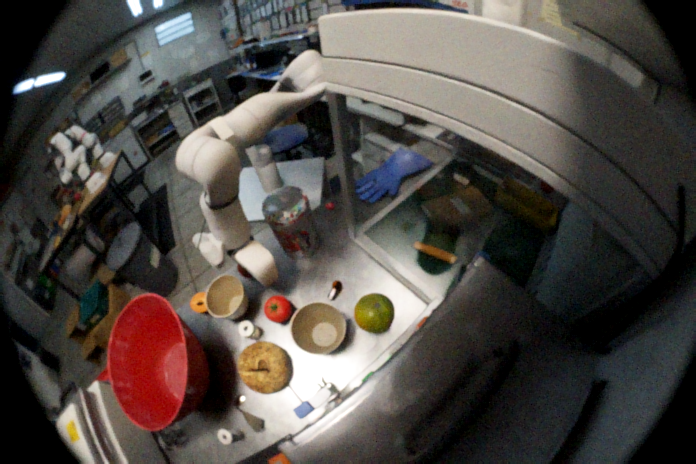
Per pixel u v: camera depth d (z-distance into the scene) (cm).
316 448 8.7
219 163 24.5
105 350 91.1
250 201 91.2
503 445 7.0
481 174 66.9
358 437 9.2
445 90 16.3
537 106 11.0
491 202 58.7
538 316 12.4
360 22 16.9
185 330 29.3
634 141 5.5
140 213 203.9
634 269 8.6
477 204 55.9
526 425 7.5
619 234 9.0
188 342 27.8
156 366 31.8
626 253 11.5
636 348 6.1
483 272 15.5
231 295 46.1
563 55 7.0
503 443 7.1
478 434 8.1
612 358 9.0
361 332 41.3
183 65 268.7
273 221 41.9
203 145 24.0
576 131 9.5
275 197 45.3
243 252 39.3
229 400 31.5
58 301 106.2
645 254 6.8
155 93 248.0
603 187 9.3
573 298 19.9
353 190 42.9
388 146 114.6
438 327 13.4
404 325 41.5
